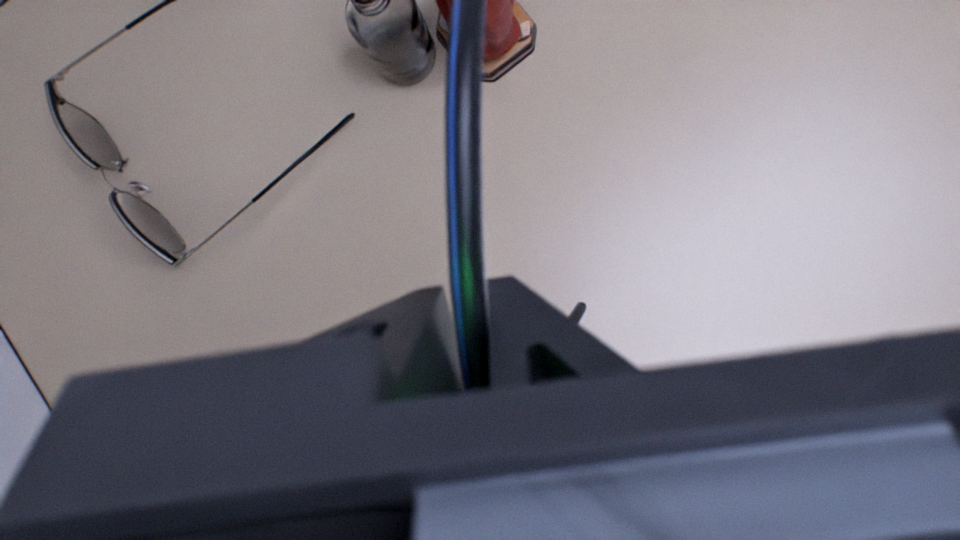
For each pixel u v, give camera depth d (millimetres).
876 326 409
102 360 464
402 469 56
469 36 101
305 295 452
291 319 452
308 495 58
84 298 470
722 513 52
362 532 64
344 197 455
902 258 411
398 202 450
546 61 447
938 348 56
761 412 54
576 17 448
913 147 416
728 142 429
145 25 483
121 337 464
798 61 429
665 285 426
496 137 447
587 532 52
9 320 475
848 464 53
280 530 66
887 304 410
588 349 97
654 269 427
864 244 414
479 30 103
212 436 62
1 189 485
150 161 474
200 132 471
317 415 62
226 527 66
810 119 425
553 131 443
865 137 420
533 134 444
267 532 66
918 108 418
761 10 434
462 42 101
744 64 432
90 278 471
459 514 55
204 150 470
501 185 443
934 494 50
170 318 462
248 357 69
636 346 424
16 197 483
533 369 103
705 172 429
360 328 98
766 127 427
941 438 53
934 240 410
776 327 416
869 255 413
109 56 485
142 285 466
